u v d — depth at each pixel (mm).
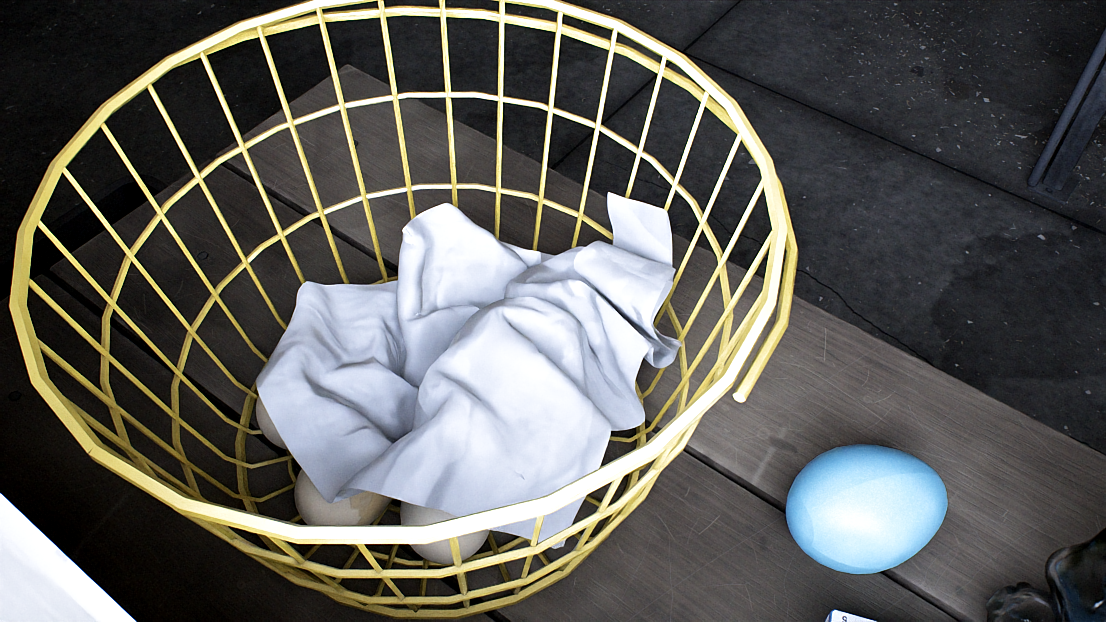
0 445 520
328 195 641
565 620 457
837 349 557
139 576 472
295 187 646
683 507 494
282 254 607
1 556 260
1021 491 499
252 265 602
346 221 625
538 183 647
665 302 501
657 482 503
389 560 470
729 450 515
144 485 311
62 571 257
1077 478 503
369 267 600
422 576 351
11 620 249
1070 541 481
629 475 503
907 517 433
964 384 541
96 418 531
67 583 255
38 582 255
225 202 637
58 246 402
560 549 480
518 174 652
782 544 481
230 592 467
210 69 469
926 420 526
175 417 457
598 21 474
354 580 470
